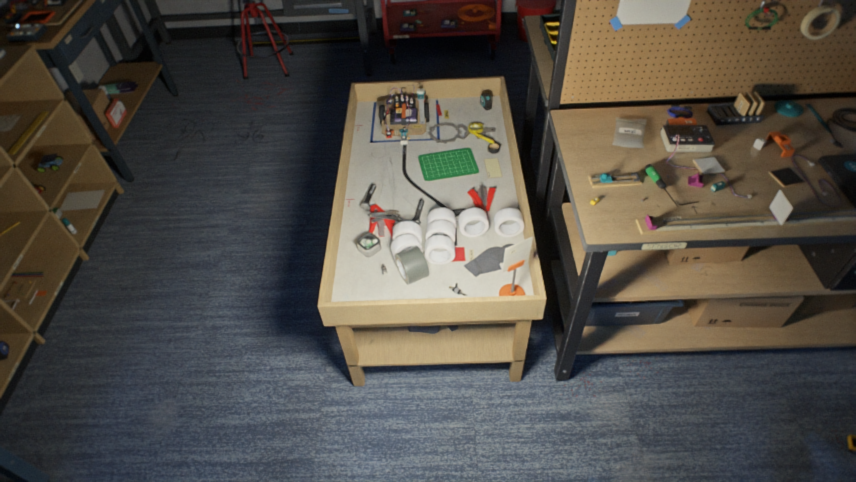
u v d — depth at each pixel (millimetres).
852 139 1751
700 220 1533
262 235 2820
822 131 1785
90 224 2803
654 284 1893
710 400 2122
